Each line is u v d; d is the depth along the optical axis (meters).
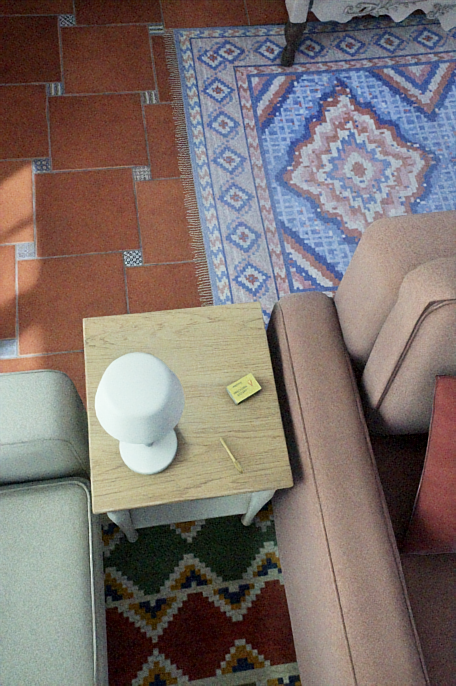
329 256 1.957
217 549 1.579
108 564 1.548
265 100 2.202
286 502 1.273
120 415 0.797
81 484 1.221
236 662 1.480
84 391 1.731
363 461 1.088
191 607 1.521
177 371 1.152
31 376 1.116
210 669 1.471
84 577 1.148
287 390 1.170
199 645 1.490
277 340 1.214
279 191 2.047
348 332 1.161
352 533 1.035
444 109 2.236
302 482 1.110
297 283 1.910
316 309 1.203
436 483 1.070
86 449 1.242
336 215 2.023
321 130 2.163
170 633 1.496
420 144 2.165
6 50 2.219
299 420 1.131
